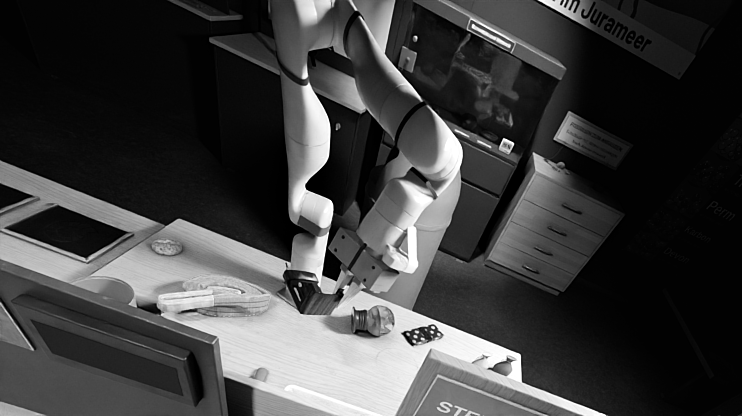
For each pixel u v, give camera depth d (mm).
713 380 2568
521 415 460
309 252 986
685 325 2948
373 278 599
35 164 2132
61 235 1039
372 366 1079
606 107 2698
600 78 2587
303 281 686
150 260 1037
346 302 671
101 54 2630
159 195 2343
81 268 999
